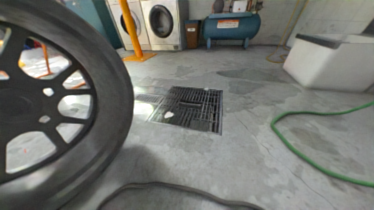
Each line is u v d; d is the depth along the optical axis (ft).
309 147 1.548
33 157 1.612
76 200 1.192
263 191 1.188
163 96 2.761
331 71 2.405
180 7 5.380
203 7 6.401
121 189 1.230
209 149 1.600
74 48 1.270
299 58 3.098
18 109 1.125
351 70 2.300
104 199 1.160
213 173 1.351
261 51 5.673
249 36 5.779
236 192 1.193
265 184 1.236
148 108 2.409
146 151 1.619
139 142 1.744
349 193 1.130
